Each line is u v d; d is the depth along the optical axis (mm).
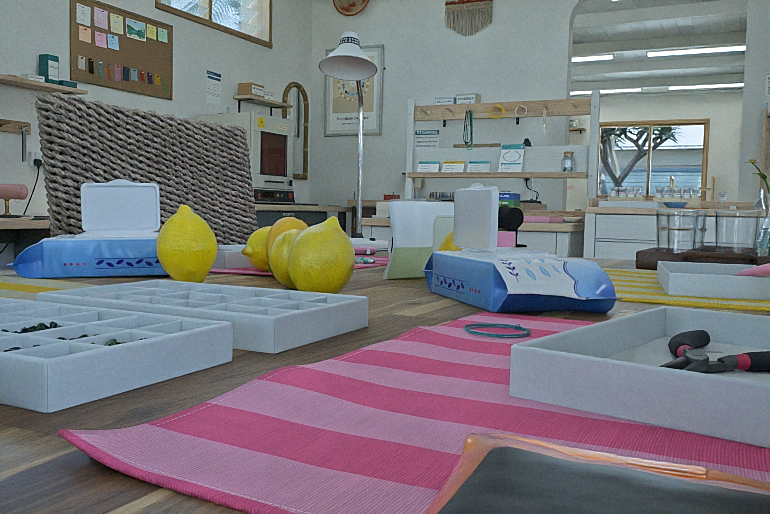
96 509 214
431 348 462
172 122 1295
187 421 296
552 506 148
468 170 3347
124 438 266
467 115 3314
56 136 1065
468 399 342
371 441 278
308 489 227
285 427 293
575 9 5041
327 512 211
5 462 250
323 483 233
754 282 786
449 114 3387
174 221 785
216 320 423
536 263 658
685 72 9503
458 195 755
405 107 5586
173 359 376
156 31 4388
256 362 420
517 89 5193
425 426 299
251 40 5198
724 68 9189
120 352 343
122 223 957
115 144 1165
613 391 318
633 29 7358
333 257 640
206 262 793
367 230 3098
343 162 5850
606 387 320
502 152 3282
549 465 172
